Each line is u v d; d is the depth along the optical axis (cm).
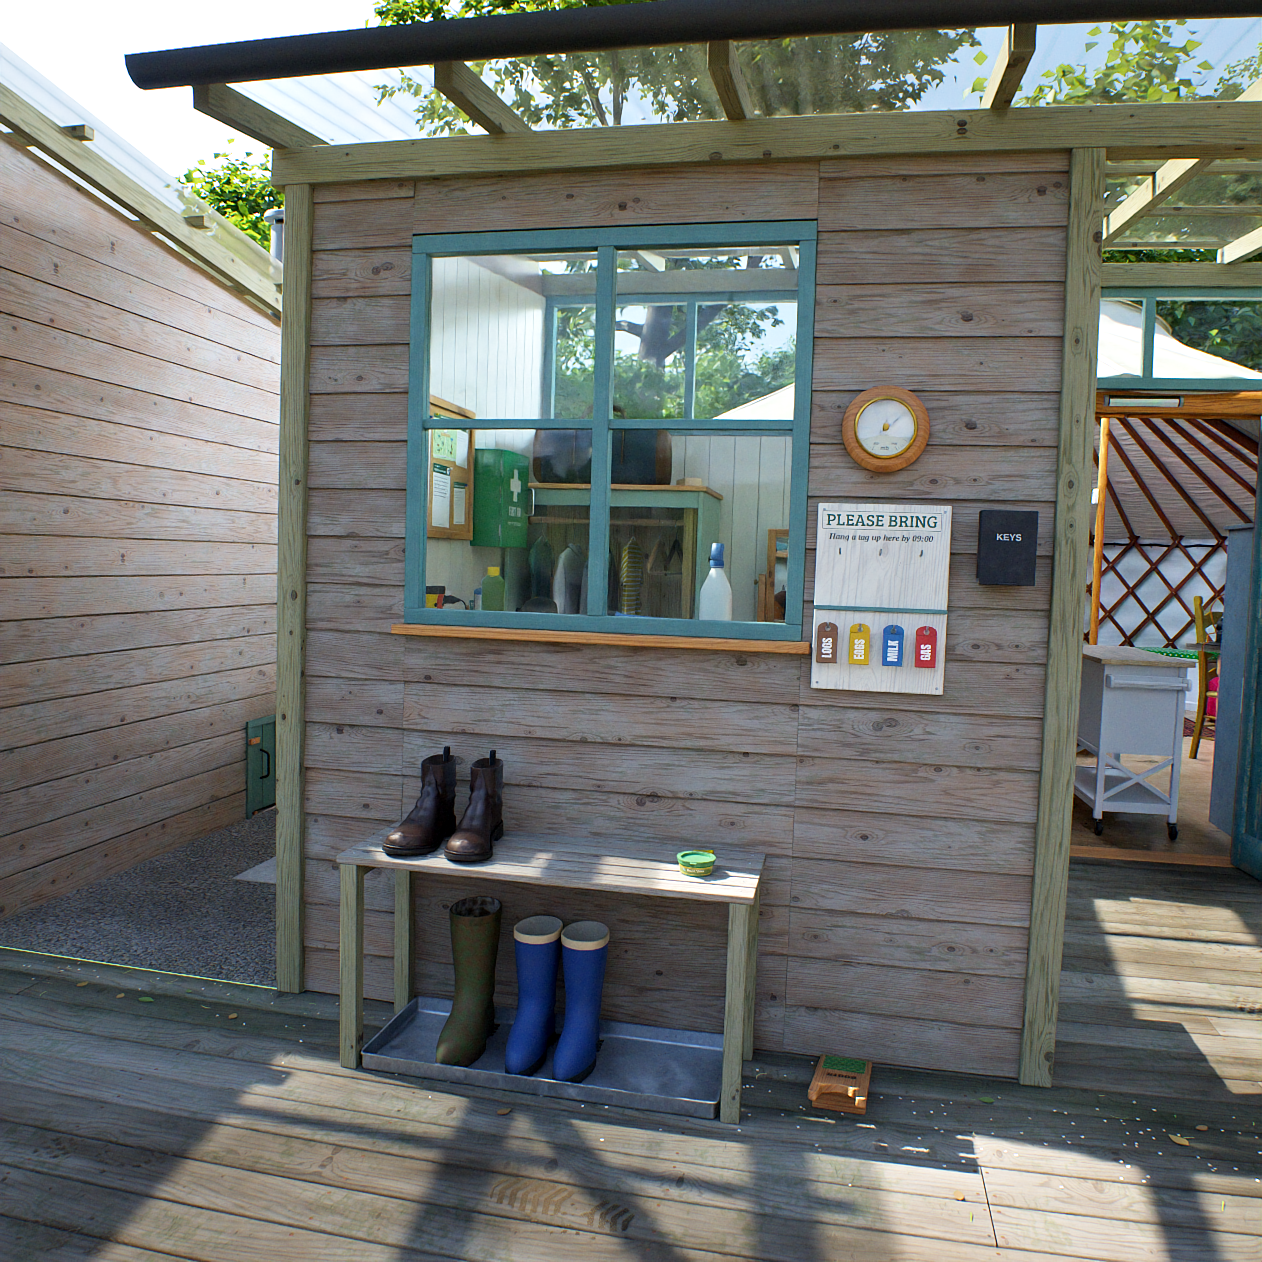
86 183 355.0
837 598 235.0
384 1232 174.2
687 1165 197.8
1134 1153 204.1
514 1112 215.4
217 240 402.6
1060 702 225.6
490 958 242.2
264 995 268.0
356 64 207.6
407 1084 225.2
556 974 242.6
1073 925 340.9
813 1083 216.1
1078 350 220.6
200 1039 241.7
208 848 398.9
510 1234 175.1
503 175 247.9
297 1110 212.4
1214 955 315.6
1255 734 401.5
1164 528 981.9
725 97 218.0
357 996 230.6
